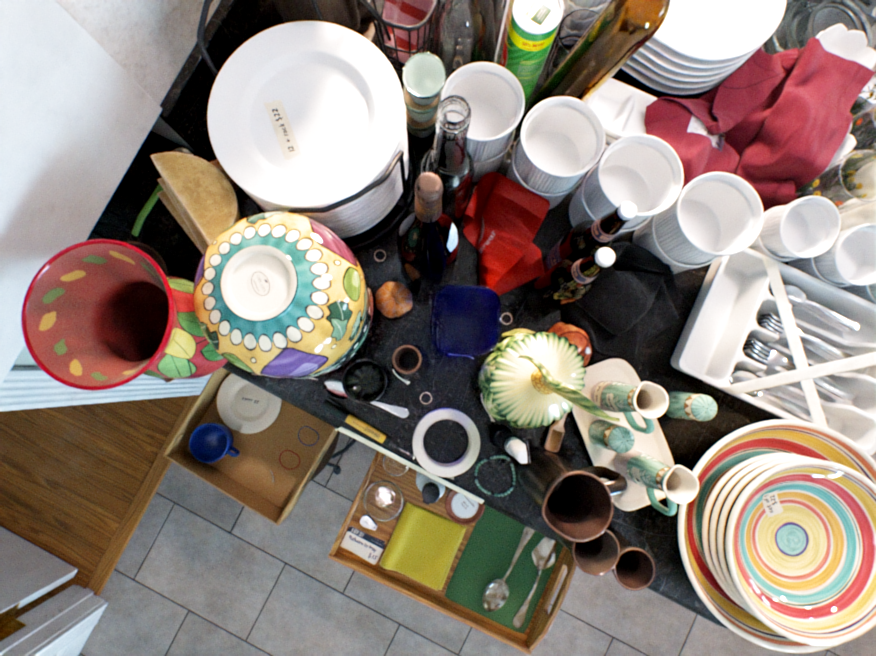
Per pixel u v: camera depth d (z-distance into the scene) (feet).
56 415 5.157
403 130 1.741
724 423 2.142
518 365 1.731
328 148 1.749
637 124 2.110
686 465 2.127
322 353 1.526
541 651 4.909
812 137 1.935
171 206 1.943
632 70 2.124
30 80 1.320
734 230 1.910
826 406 2.088
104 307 1.630
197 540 5.034
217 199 1.737
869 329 2.165
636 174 2.022
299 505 5.057
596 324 2.127
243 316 1.404
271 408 2.999
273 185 1.698
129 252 1.450
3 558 4.641
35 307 1.435
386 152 1.698
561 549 2.935
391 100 1.718
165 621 4.965
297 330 1.449
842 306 2.106
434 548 2.928
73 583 5.002
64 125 1.474
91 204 1.709
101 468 5.104
